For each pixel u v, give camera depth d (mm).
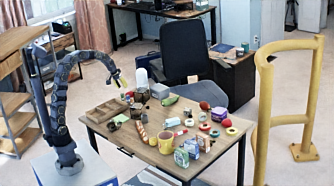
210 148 1928
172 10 4553
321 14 5716
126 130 2155
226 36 4753
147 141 2001
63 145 1871
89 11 4964
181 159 1776
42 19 4702
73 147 1890
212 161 1949
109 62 2018
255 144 2492
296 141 3113
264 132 2224
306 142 2850
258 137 2265
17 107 3153
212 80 3583
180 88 3202
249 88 3648
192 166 1806
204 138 1853
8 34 3487
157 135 1904
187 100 2423
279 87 4051
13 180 2927
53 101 1795
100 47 5359
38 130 3520
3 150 3236
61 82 1783
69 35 4367
